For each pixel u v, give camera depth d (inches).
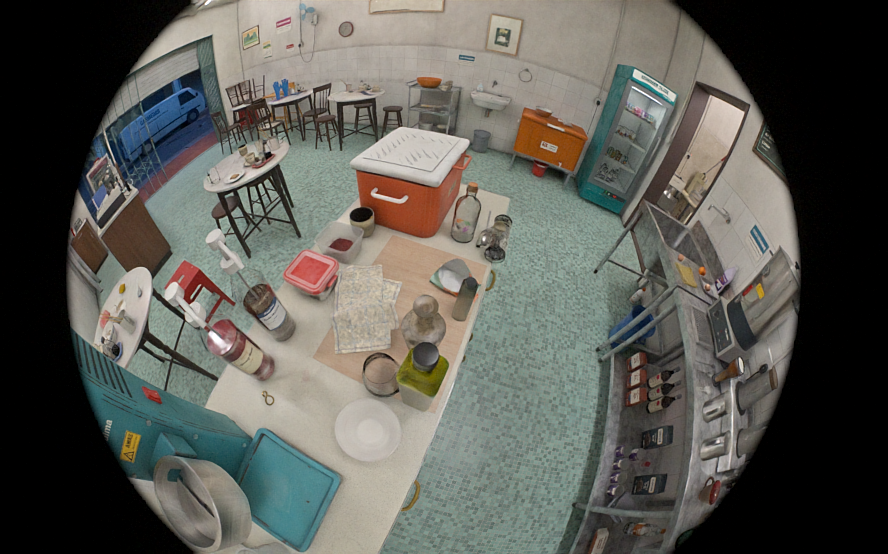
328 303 25.53
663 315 38.08
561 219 96.67
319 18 86.18
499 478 41.59
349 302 24.78
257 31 90.78
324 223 83.74
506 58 88.87
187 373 45.02
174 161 131.97
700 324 28.35
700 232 45.54
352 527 12.61
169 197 95.48
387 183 27.29
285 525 10.77
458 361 22.98
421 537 32.25
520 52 83.93
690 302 32.29
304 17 80.06
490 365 58.30
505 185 107.59
